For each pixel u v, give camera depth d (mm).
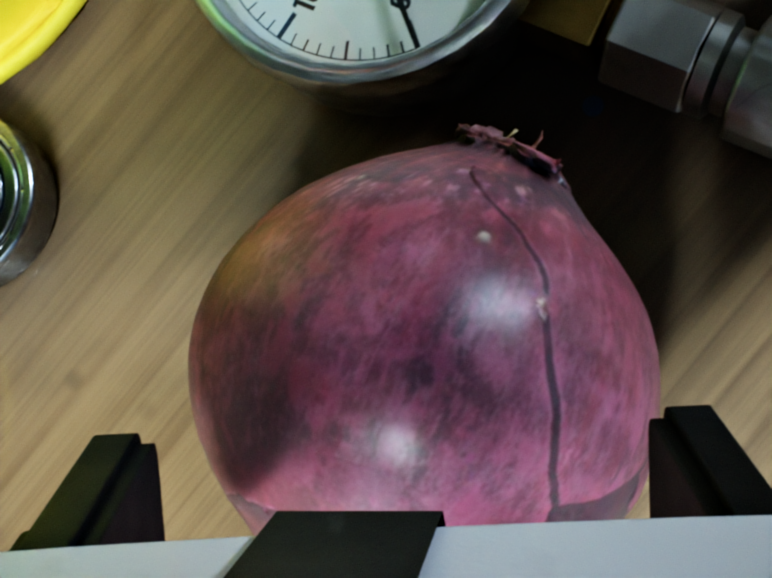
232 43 254
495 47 259
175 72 291
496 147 233
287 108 285
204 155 287
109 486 161
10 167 283
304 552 99
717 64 246
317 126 283
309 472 205
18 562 105
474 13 245
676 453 162
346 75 248
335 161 281
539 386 203
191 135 288
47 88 296
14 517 284
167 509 278
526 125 274
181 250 285
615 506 217
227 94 288
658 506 173
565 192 232
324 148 282
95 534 147
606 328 211
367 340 200
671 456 162
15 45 293
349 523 106
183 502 277
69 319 288
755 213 262
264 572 95
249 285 212
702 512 146
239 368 209
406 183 215
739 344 260
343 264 205
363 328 200
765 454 256
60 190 292
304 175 282
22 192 282
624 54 252
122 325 285
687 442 163
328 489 205
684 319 262
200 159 287
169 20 293
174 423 280
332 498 205
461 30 244
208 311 219
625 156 269
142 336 284
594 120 271
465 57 249
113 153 291
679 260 264
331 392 201
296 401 203
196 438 279
